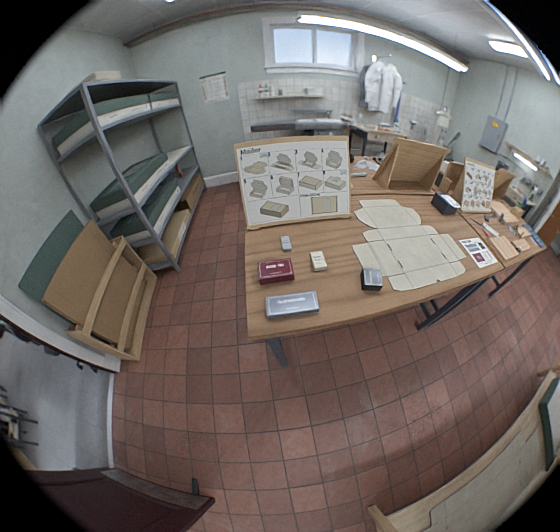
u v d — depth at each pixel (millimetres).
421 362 1065
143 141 1655
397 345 1174
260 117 2102
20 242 354
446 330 1181
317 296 525
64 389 790
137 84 808
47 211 554
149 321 1363
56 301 554
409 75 1546
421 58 1252
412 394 936
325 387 1050
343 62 1562
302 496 587
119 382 992
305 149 600
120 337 1001
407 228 693
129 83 688
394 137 1980
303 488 626
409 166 858
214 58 1295
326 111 2023
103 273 1007
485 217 765
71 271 703
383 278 550
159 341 1254
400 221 723
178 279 1643
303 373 1118
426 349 1118
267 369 1143
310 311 482
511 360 843
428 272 549
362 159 1209
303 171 639
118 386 969
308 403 991
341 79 1726
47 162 461
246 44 1223
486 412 670
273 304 491
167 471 623
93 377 964
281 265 562
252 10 798
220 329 1331
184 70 1313
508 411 579
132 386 992
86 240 850
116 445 645
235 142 2340
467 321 1191
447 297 1366
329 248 638
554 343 684
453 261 572
